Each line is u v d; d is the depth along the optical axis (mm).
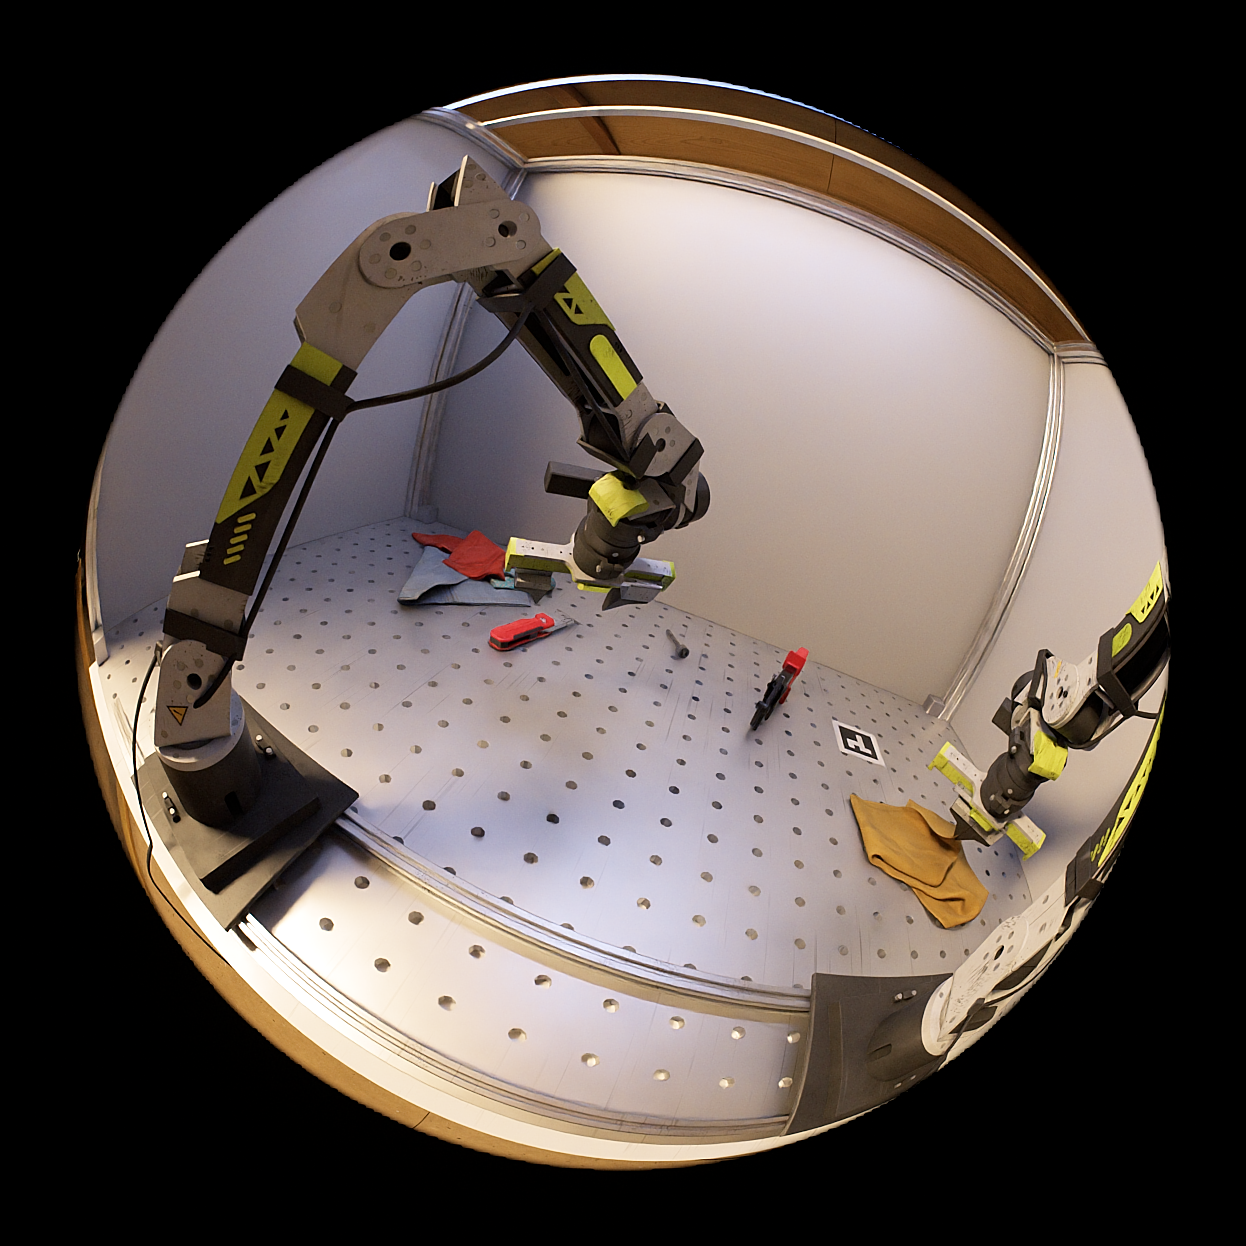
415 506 980
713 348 738
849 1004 203
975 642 769
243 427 458
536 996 219
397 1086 106
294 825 240
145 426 237
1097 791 282
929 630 808
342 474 741
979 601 751
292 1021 109
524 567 450
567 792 410
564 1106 127
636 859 358
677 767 489
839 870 388
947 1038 94
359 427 728
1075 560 486
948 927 306
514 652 609
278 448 157
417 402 861
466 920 258
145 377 169
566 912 291
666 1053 192
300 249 337
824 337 671
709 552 886
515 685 542
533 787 403
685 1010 229
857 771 568
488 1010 197
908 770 601
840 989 229
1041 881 323
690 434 355
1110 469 336
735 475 819
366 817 304
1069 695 205
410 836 307
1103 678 160
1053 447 539
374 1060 121
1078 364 351
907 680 858
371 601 616
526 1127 108
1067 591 505
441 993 197
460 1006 193
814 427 744
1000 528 685
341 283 134
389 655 511
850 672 890
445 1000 200
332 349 154
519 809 373
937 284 532
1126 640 132
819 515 801
